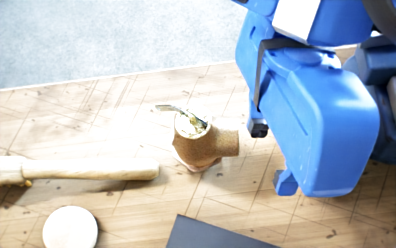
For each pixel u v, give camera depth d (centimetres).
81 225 64.3
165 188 67.4
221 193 66.6
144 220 66.1
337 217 64.6
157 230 65.6
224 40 174.8
